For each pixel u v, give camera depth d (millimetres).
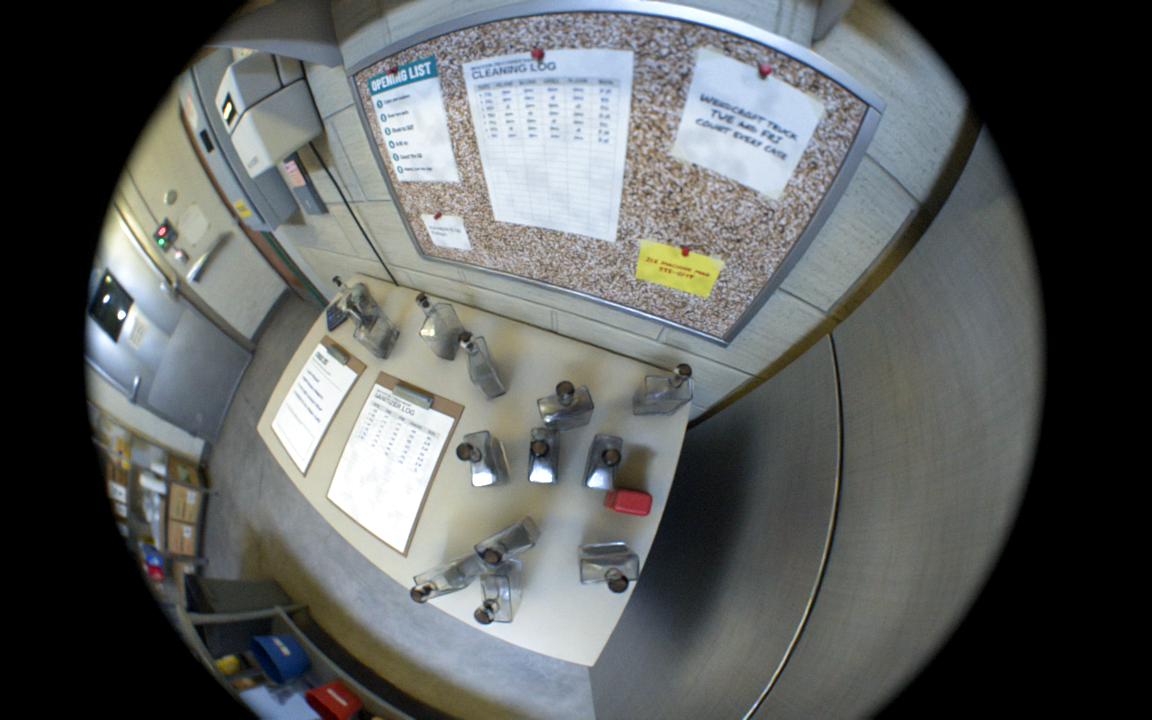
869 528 94
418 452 432
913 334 104
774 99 105
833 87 64
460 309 593
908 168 65
